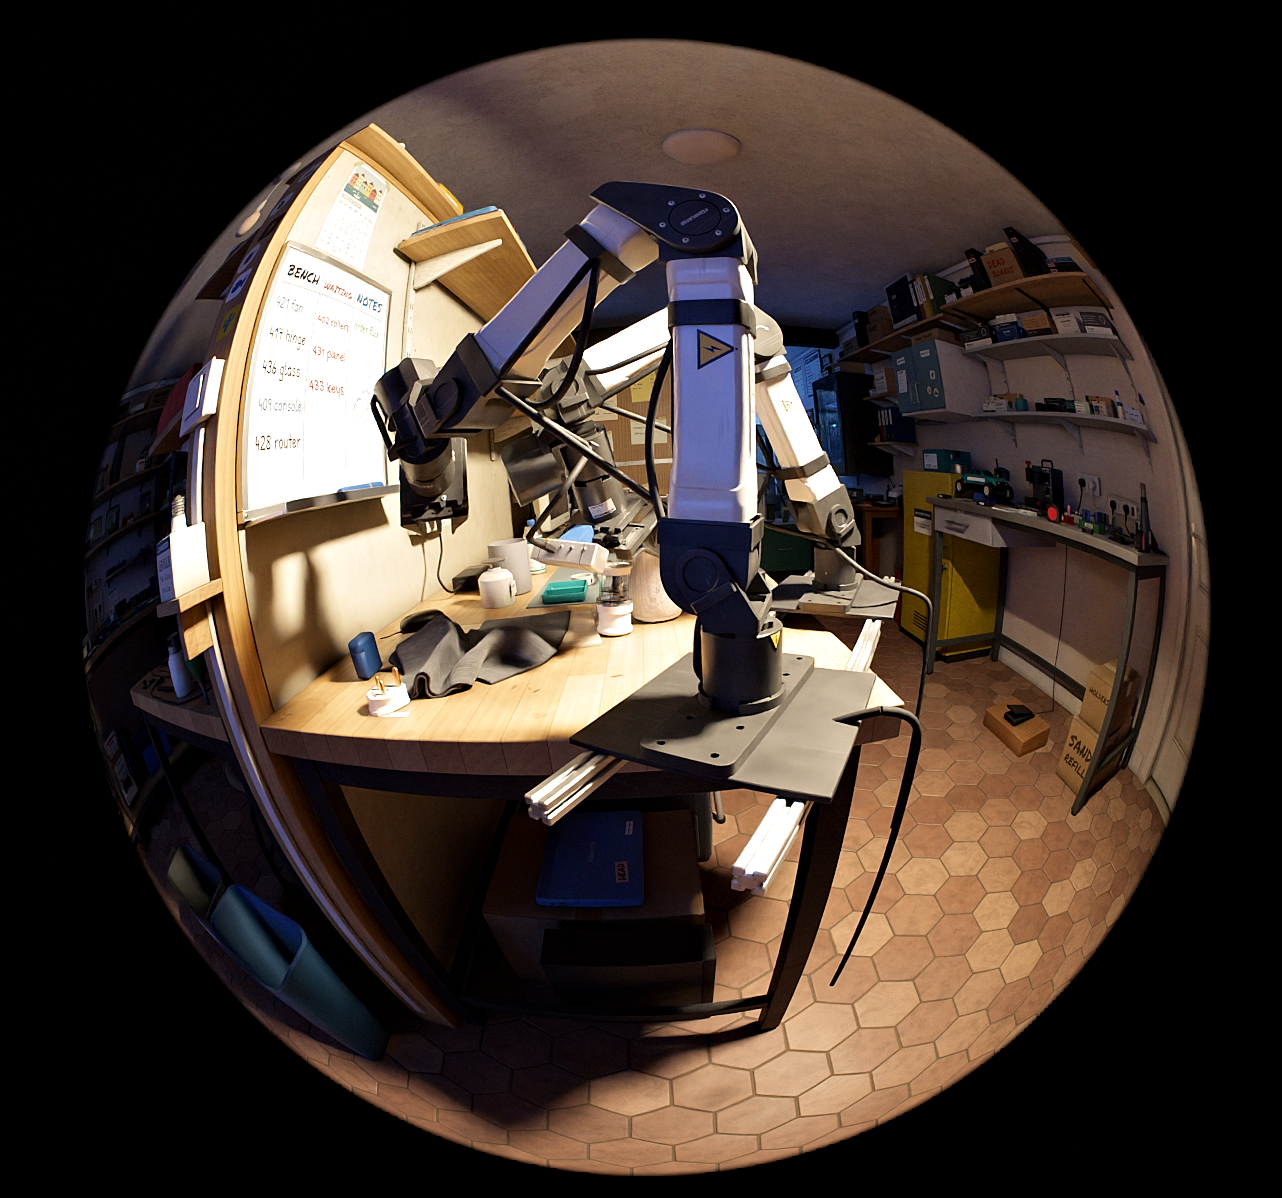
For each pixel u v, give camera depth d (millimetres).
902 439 2945
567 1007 634
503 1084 472
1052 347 1122
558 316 343
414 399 390
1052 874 729
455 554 1212
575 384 500
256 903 495
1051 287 806
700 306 297
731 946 936
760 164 1196
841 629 3026
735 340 301
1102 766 863
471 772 429
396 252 691
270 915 494
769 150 1052
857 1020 603
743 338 303
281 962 484
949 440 2539
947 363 1901
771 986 616
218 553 369
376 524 799
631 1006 690
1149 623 865
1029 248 753
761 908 1050
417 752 425
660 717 392
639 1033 685
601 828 1010
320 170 208
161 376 903
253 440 406
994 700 1832
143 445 1017
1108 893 375
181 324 623
